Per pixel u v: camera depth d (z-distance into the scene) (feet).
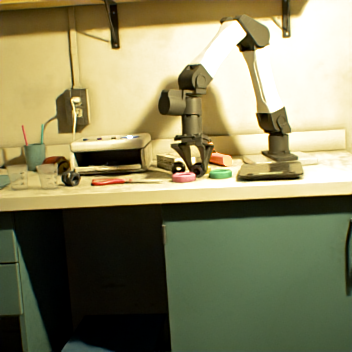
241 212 5.868
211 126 7.707
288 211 5.838
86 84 7.733
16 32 7.698
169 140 7.691
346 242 5.844
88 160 7.422
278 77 7.574
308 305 5.951
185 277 5.989
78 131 7.821
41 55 7.718
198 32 7.560
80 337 7.045
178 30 7.571
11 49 7.731
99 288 8.088
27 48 7.717
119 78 7.697
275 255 5.904
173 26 7.569
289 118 7.633
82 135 7.824
